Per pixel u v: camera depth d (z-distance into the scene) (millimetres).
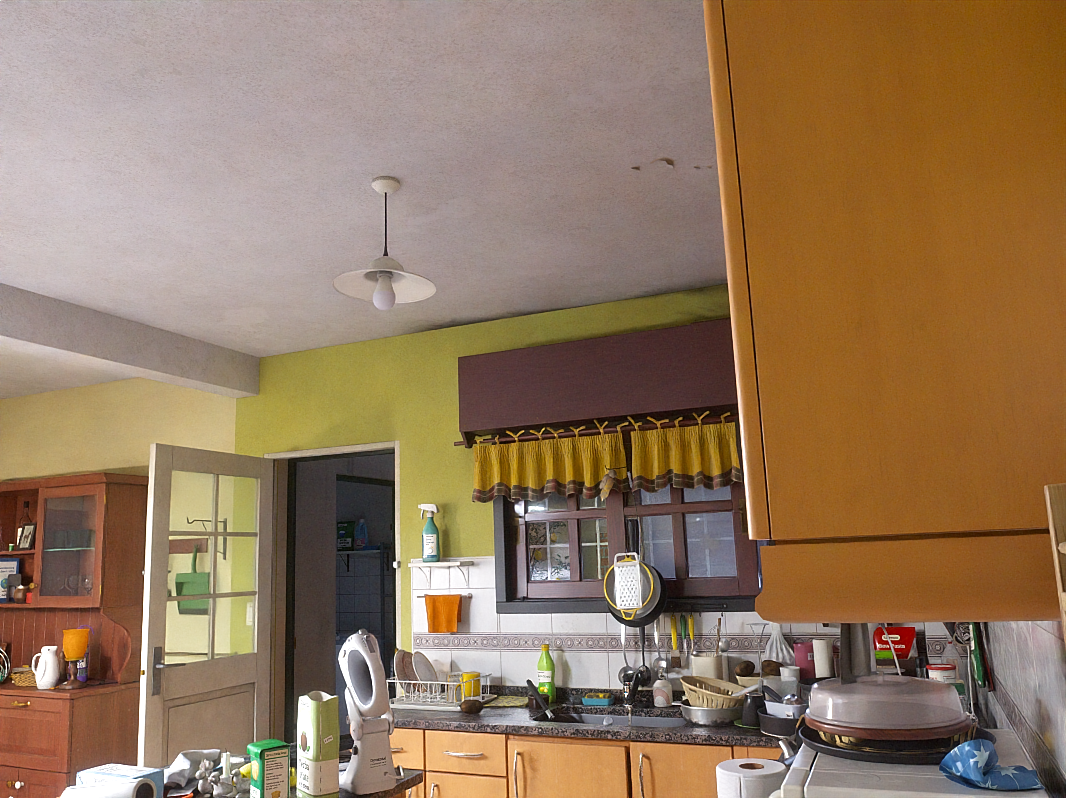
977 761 1121
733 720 2925
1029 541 608
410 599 3989
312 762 1981
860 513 656
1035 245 635
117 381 5036
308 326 4036
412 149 2332
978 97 668
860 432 666
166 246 2965
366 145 2299
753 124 741
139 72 1913
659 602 3404
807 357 691
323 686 5037
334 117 2147
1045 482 608
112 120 2114
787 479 683
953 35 683
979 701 2771
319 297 3602
